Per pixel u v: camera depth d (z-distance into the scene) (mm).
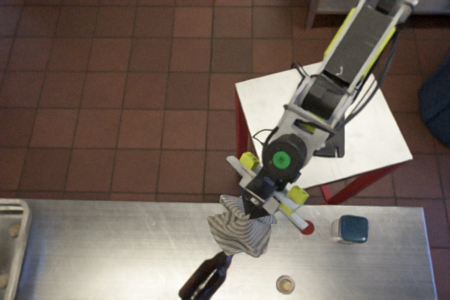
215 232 823
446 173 1787
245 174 637
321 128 496
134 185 1796
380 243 830
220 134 1881
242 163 635
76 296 803
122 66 2036
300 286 802
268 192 555
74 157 1852
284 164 496
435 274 1627
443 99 1671
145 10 2168
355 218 760
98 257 831
